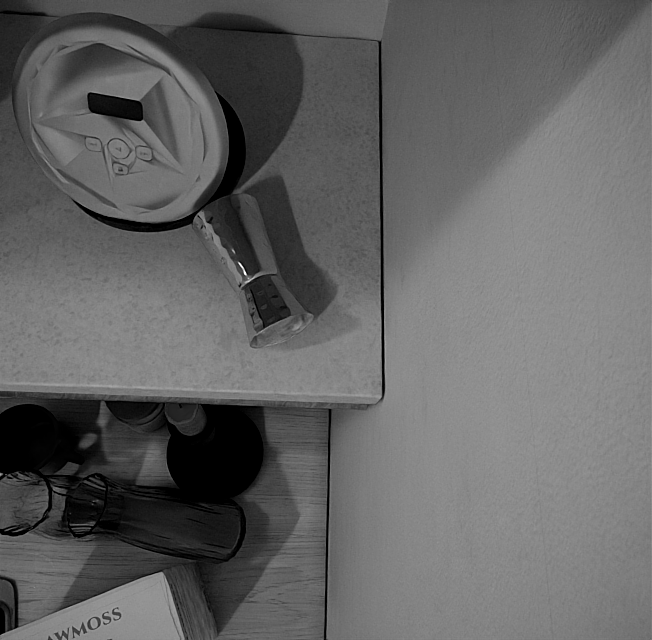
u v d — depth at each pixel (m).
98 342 0.384
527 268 0.161
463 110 0.232
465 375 0.213
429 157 0.289
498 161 0.188
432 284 0.270
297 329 0.393
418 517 0.277
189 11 0.468
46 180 0.421
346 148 0.449
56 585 0.769
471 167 0.217
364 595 0.442
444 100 0.263
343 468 0.646
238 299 0.401
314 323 0.399
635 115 0.112
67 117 0.359
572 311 0.134
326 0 0.456
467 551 0.202
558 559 0.135
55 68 0.341
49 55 0.337
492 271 0.189
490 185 0.195
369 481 0.443
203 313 0.396
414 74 0.337
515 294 0.169
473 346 0.205
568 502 0.132
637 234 0.110
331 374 0.388
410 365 0.311
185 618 0.586
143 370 0.380
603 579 0.116
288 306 0.359
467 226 0.219
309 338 0.396
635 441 0.107
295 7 0.463
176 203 0.389
